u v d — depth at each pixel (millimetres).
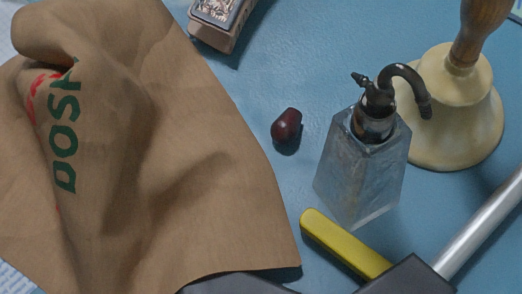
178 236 482
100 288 451
